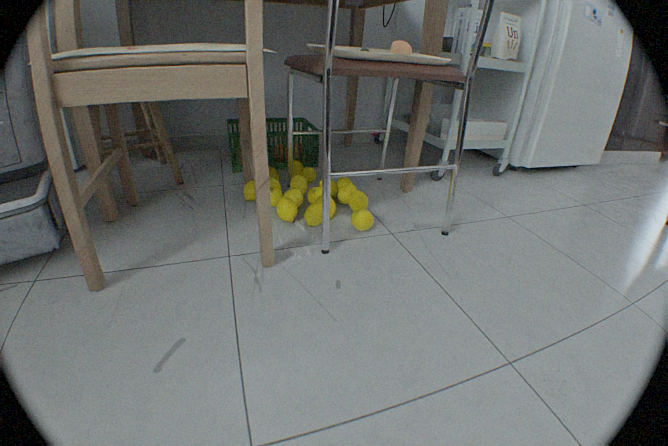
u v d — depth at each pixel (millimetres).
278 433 408
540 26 1068
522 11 1230
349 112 1549
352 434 412
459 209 1053
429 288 691
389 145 1714
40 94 448
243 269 715
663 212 1164
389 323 596
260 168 624
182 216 913
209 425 409
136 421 399
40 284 614
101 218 876
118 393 432
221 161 1347
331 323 589
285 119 1451
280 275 704
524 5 1214
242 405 439
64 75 460
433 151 1660
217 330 559
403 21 1493
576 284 719
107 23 1118
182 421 409
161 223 872
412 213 1008
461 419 433
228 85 559
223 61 559
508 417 433
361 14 1334
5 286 591
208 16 1233
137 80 505
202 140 1467
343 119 1649
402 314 619
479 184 1272
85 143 736
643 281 731
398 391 473
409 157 1080
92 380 444
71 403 403
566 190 1286
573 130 1334
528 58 1253
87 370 457
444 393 471
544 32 1155
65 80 464
